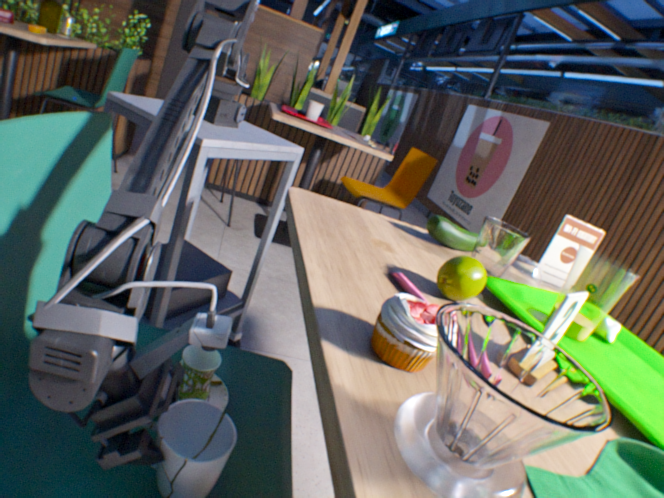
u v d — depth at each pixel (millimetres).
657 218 2150
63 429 461
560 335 433
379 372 327
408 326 331
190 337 376
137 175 410
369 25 13122
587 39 4254
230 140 887
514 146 3612
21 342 434
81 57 2430
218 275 1215
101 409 371
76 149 492
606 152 2616
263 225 2604
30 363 295
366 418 271
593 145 2741
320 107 2234
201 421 480
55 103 2514
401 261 607
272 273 2077
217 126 991
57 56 2401
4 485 353
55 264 494
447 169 4686
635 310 2141
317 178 2998
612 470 301
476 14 4956
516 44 5366
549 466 286
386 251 624
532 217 3174
